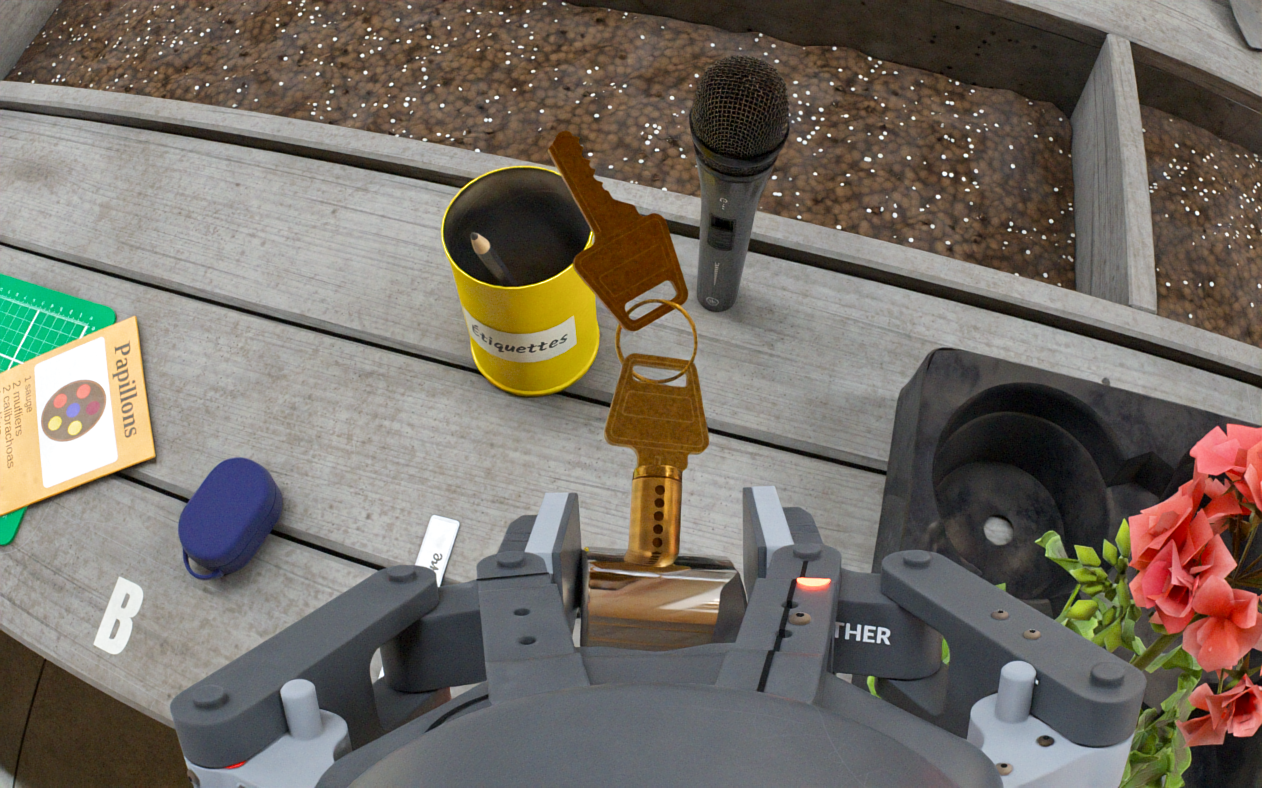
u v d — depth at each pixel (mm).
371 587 157
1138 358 555
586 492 518
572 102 790
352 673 138
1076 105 772
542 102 790
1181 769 326
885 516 478
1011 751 111
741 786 62
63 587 486
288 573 495
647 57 811
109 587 488
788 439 533
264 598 488
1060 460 497
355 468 526
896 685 153
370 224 609
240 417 541
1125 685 109
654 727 69
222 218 615
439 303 579
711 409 542
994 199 729
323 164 636
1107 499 466
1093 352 558
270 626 480
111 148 653
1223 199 685
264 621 481
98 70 830
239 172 635
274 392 549
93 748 1254
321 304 579
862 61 805
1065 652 120
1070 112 783
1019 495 508
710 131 435
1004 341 562
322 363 559
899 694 152
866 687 417
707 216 500
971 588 144
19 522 503
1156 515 251
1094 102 715
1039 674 117
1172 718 307
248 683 124
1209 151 718
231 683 123
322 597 489
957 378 475
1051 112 778
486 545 504
